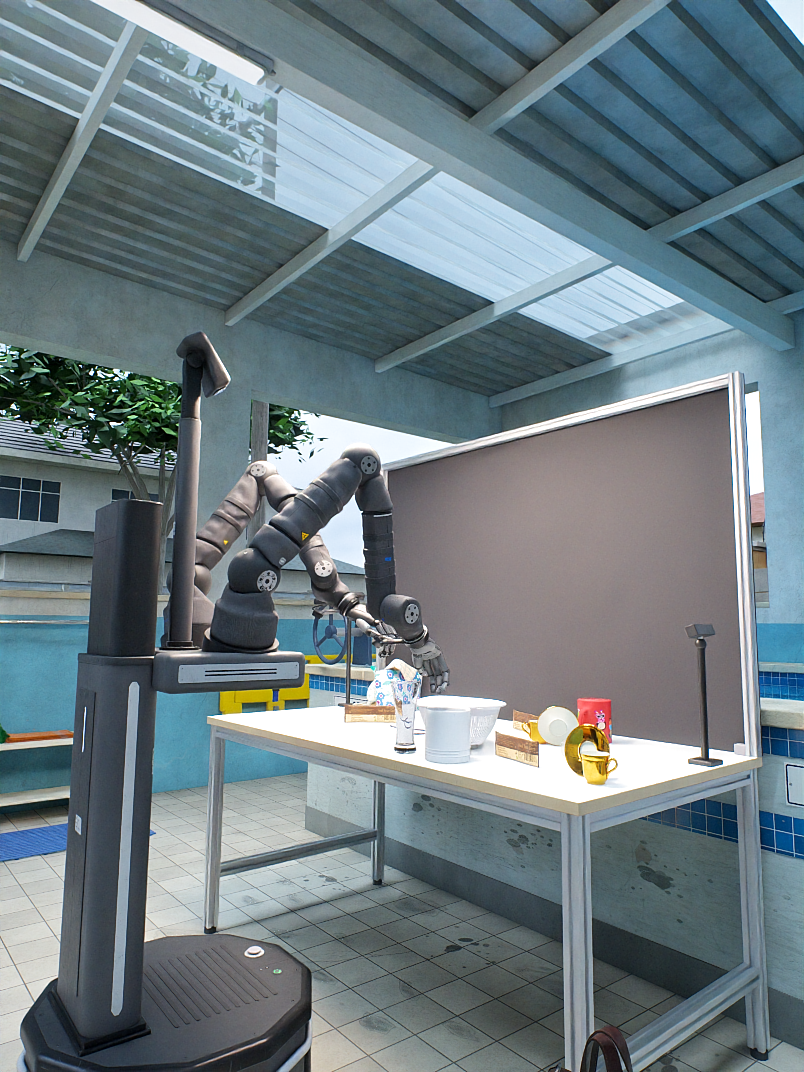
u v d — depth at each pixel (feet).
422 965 7.359
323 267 14.616
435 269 14.482
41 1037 4.579
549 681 7.903
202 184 11.952
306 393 17.857
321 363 18.218
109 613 4.913
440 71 9.416
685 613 6.769
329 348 18.414
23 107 10.300
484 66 9.312
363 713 7.963
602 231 11.252
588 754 5.119
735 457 6.433
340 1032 6.134
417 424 20.063
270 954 5.757
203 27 7.218
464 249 13.705
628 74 9.372
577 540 7.779
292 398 17.595
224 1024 4.745
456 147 9.329
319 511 5.201
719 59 9.090
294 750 7.041
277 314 16.744
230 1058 4.420
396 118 8.709
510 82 9.566
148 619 4.939
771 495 15.574
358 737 6.941
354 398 18.772
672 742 6.758
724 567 6.522
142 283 15.440
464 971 7.240
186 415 5.573
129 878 4.667
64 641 13.889
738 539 6.348
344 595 6.214
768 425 15.750
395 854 10.273
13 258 13.923
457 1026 6.244
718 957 6.565
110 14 8.781
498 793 4.940
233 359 16.683
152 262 14.686
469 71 9.454
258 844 11.341
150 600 4.959
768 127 10.250
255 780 15.978
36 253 14.194
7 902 8.895
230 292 15.765
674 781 5.188
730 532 6.507
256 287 15.414
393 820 10.402
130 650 4.846
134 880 4.685
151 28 7.046
